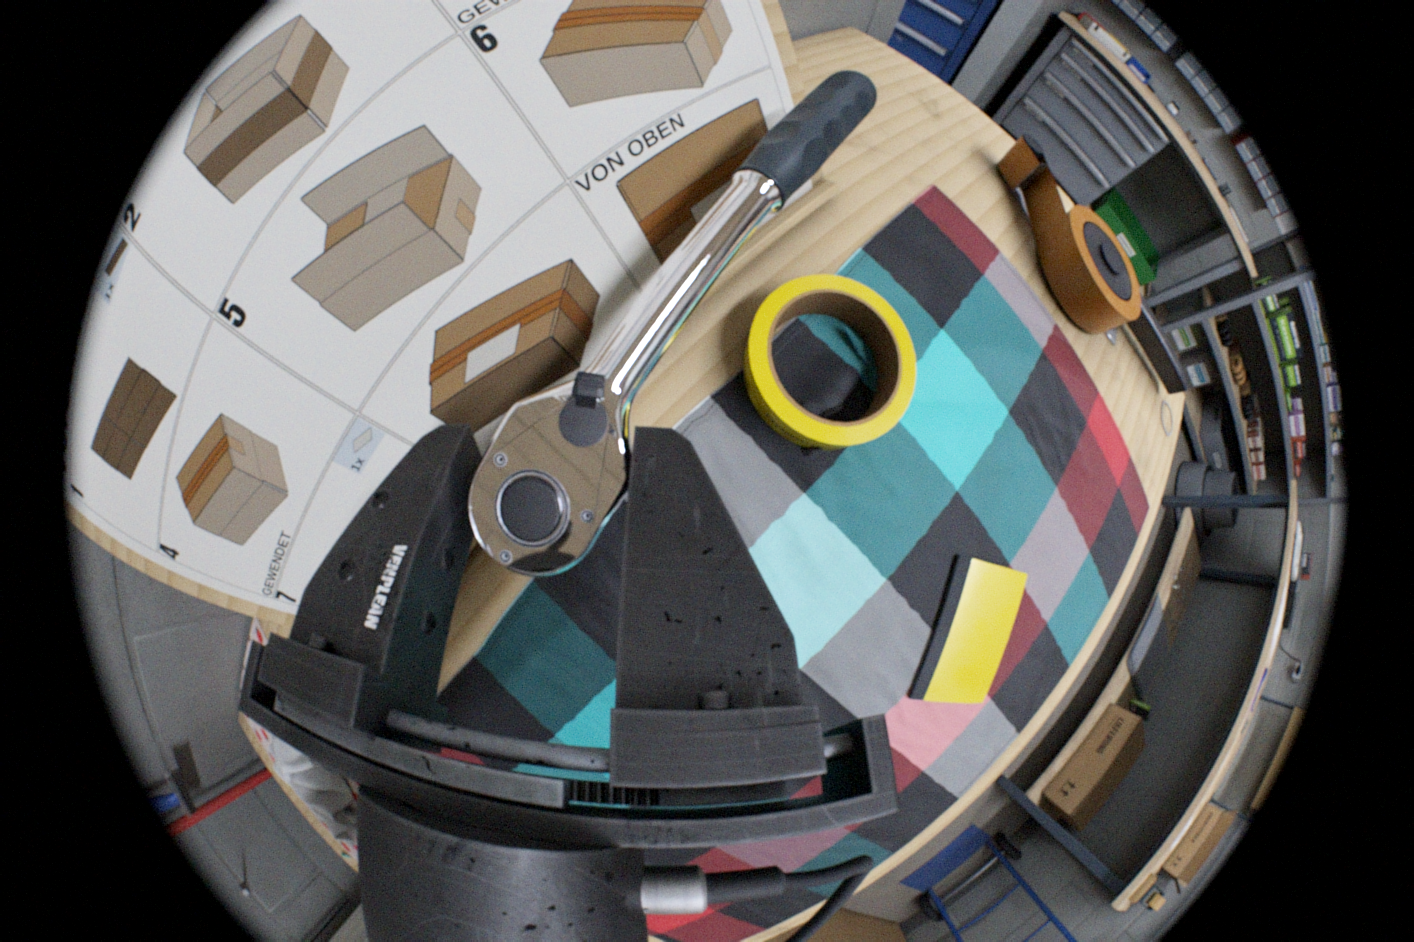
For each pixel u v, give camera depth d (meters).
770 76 0.144
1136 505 0.231
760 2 0.103
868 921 0.928
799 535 0.226
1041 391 0.231
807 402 0.221
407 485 0.086
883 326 0.201
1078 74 0.401
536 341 0.178
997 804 1.005
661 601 0.076
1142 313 0.195
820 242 0.232
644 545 0.084
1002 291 0.233
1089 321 0.215
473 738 0.057
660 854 0.217
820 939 0.737
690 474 0.099
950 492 0.227
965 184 0.237
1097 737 0.794
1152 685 0.879
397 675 0.061
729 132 0.160
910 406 0.229
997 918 0.626
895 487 0.227
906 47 0.794
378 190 0.085
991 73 0.613
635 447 0.102
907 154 0.237
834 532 0.226
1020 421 0.230
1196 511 0.892
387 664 0.059
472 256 0.130
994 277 0.233
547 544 0.102
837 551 0.225
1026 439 0.230
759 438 0.227
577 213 0.148
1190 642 0.771
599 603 0.223
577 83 0.103
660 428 0.108
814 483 0.227
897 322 0.199
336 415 0.123
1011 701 0.224
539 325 0.173
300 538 0.132
